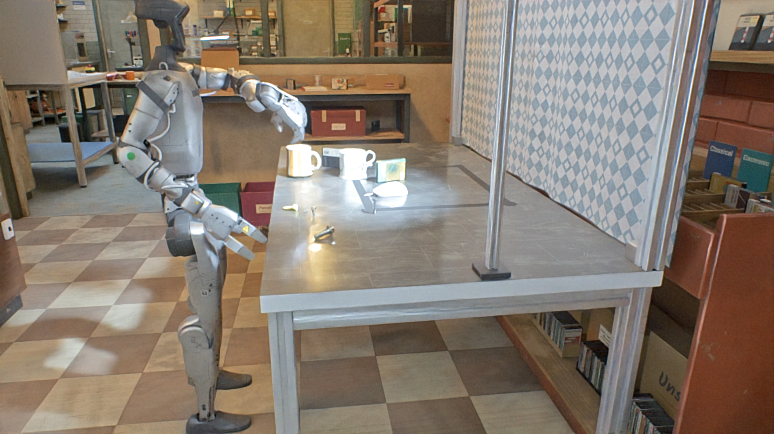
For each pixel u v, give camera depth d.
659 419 1.455
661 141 1.001
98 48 9.750
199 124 1.531
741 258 1.058
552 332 2.019
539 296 1.055
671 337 1.583
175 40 1.445
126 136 1.361
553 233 1.270
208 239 1.537
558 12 1.480
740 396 1.175
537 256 1.134
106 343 2.256
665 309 1.878
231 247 1.437
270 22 9.981
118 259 3.125
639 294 1.100
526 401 1.894
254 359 2.142
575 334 1.926
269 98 1.558
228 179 3.933
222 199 3.592
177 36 1.439
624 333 1.115
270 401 1.892
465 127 2.330
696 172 1.562
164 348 2.219
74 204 4.179
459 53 2.273
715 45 1.593
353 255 1.140
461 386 1.975
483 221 1.355
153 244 3.357
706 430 1.195
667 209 1.025
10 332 2.341
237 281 2.838
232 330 2.358
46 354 2.177
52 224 3.723
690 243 1.094
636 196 1.150
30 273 2.937
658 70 1.065
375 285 1.000
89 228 3.643
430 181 1.741
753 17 1.431
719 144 1.491
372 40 8.249
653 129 1.089
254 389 1.958
